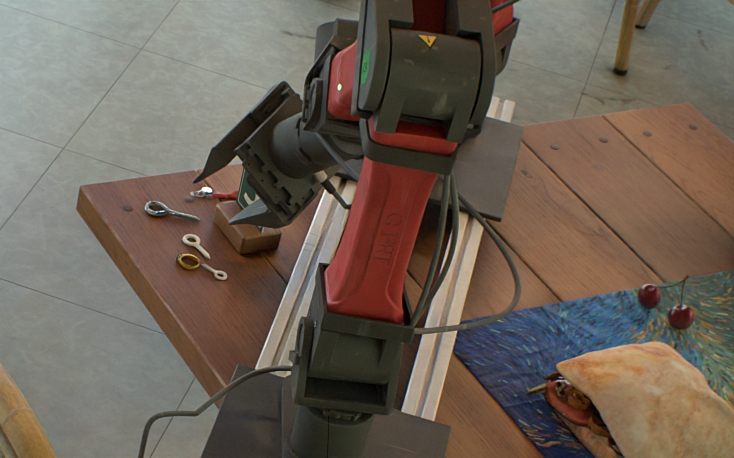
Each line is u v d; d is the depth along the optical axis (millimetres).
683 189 2232
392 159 1487
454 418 1833
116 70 3683
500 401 1863
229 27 3888
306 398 1625
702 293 2070
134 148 3485
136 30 3813
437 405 1795
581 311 2004
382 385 1654
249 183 1859
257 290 1935
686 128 2344
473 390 1871
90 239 3247
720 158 2302
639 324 2004
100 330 3063
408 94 1449
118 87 3637
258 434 1707
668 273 2091
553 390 1856
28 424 1543
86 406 2916
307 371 1627
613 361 1841
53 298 3105
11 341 3003
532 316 1981
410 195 1512
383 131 1469
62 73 3640
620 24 4203
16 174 3356
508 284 2020
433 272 1545
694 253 2131
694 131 2341
